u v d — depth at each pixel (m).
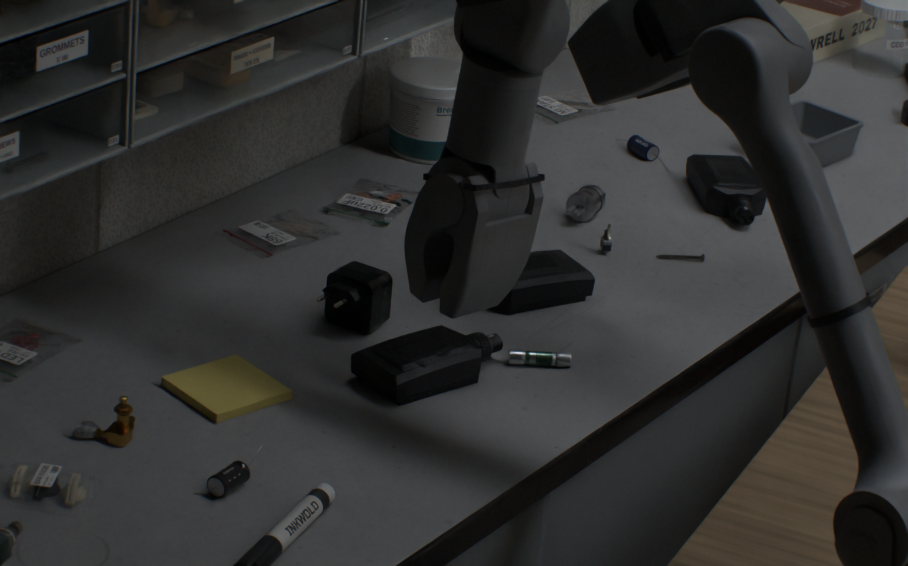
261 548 1.697
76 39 1.823
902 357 2.223
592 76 2.005
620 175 2.437
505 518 1.845
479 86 1.879
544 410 1.963
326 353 2.022
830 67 2.799
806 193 1.723
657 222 2.336
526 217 1.946
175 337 2.024
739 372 2.175
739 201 2.336
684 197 2.399
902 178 2.500
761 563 1.867
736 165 2.407
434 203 1.922
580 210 2.303
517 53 1.852
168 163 2.219
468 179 1.893
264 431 1.890
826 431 2.077
